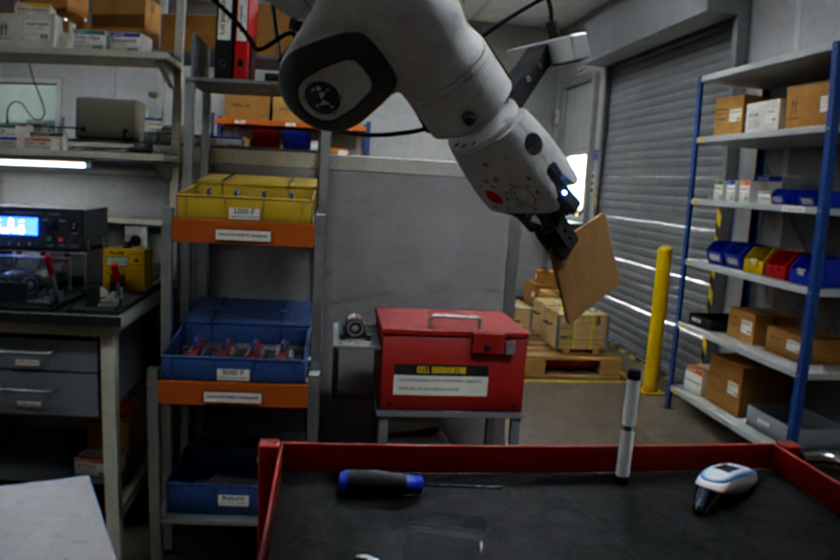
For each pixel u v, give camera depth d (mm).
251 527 2366
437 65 586
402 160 2696
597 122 6534
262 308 2378
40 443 2443
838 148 3283
